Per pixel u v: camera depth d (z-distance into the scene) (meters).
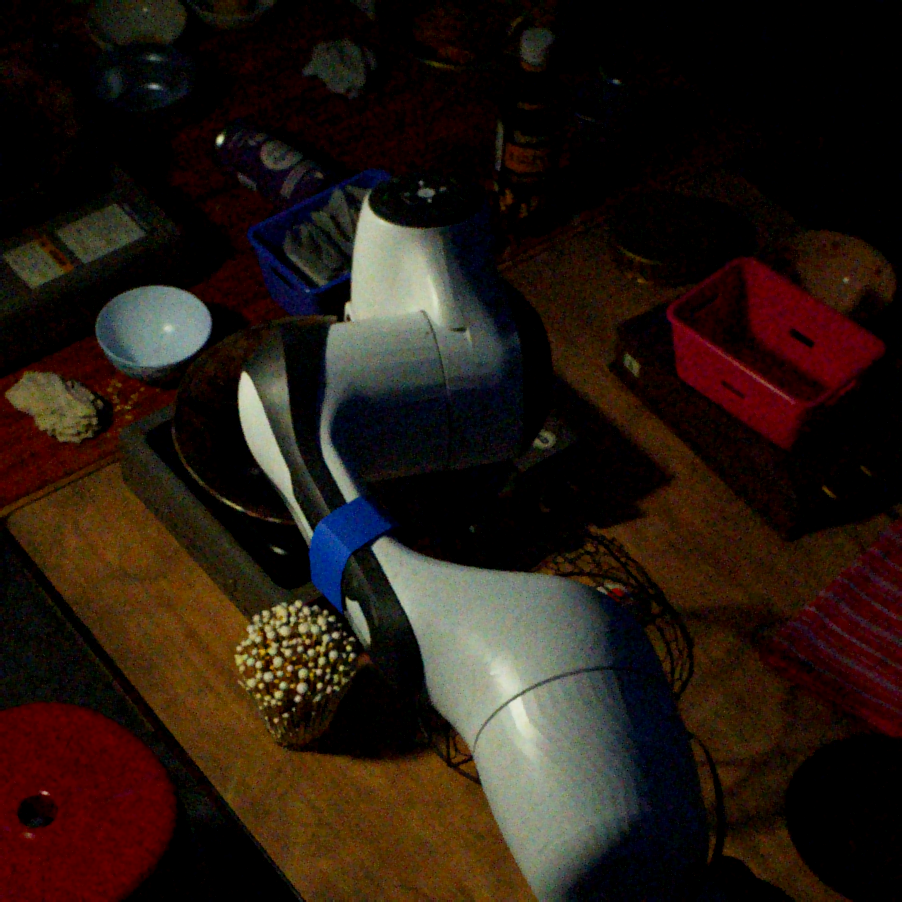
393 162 2.393
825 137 3.557
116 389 2.178
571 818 1.010
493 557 1.446
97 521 2.042
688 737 1.063
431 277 1.207
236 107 2.454
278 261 2.168
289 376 1.180
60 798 2.208
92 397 2.134
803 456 1.999
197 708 1.906
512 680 1.055
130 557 2.014
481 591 1.089
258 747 1.879
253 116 2.444
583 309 2.216
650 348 2.089
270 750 1.877
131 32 2.533
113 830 2.186
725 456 2.048
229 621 1.966
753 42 3.716
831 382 2.036
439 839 1.819
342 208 2.194
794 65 3.676
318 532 1.139
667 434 2.106
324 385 1.182
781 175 2.803
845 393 1.975
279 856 1.810
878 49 3.701
